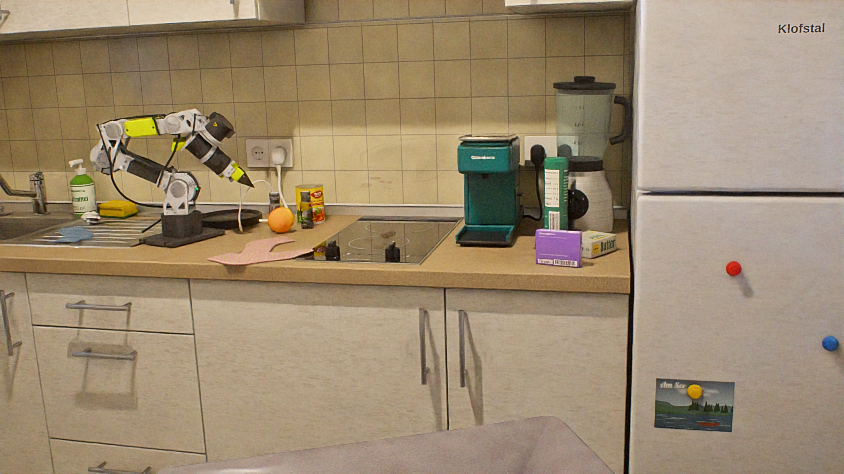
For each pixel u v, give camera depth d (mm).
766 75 1423
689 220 1508
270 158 2346
